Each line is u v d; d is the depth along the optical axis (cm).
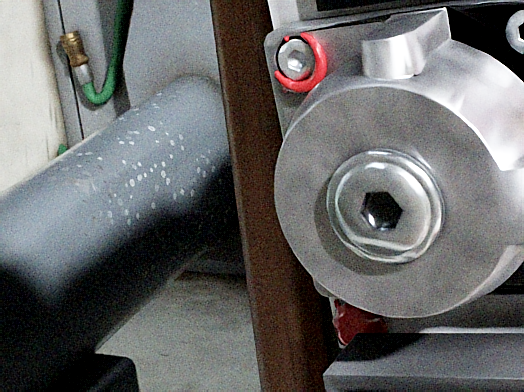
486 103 13.7
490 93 13.8
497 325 16.4
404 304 14.5
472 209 13.7
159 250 80.6
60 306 69.9
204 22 88.6
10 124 138.6
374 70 13.8
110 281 75.0
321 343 28.5
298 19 16.1
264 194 26.5
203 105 87.2
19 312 66.2
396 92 13.6
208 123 87.0
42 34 143.3
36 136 143.1
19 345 66.2
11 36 138.1
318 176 14.4
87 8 141.0
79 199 73.1
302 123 14.3
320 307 28.4
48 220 70.2
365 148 14.0
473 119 13.4
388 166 13.8
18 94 139.7
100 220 74.1
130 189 77.4
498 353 15.3
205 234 87.2
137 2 90.4
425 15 14.5
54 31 144.1
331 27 15.4
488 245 13.8
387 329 17.1
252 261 27.3
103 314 74.5
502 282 14.5
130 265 77.2
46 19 144.0
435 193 13.7
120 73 142.3
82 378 72.5
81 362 73.6
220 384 120.8
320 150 14.3
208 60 89.6
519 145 13.7
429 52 14.1
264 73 25.6
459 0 14.9
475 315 16.5
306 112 14.2
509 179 13.4
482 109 13.6
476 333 16.0
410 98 13.6
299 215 14.7
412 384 15.2
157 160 80.6
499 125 13.6
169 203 81.5
